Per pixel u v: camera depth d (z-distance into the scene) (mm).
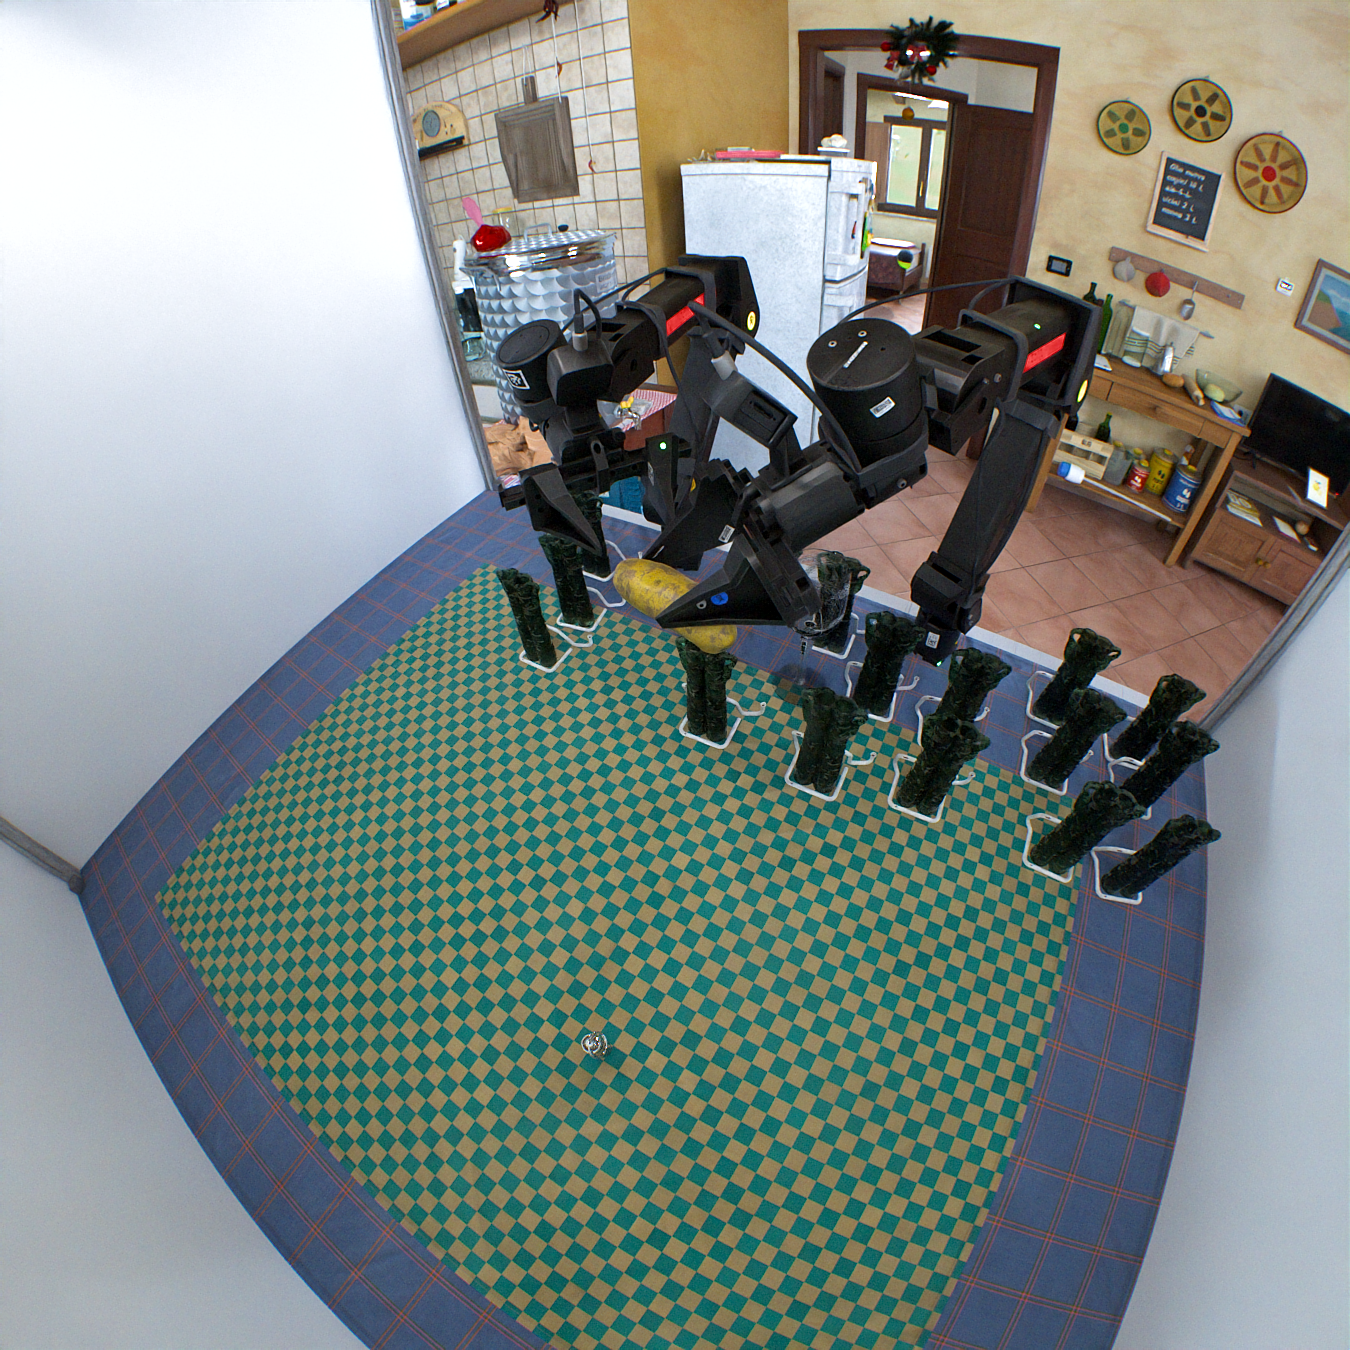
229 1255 224
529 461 1307
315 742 639
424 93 1481
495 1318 258
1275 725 402
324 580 778
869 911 477
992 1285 248
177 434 499
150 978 425
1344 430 1334
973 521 537
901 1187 317
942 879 489
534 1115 374
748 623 349
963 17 1295
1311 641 367
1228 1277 147
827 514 336
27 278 265
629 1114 375
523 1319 259
